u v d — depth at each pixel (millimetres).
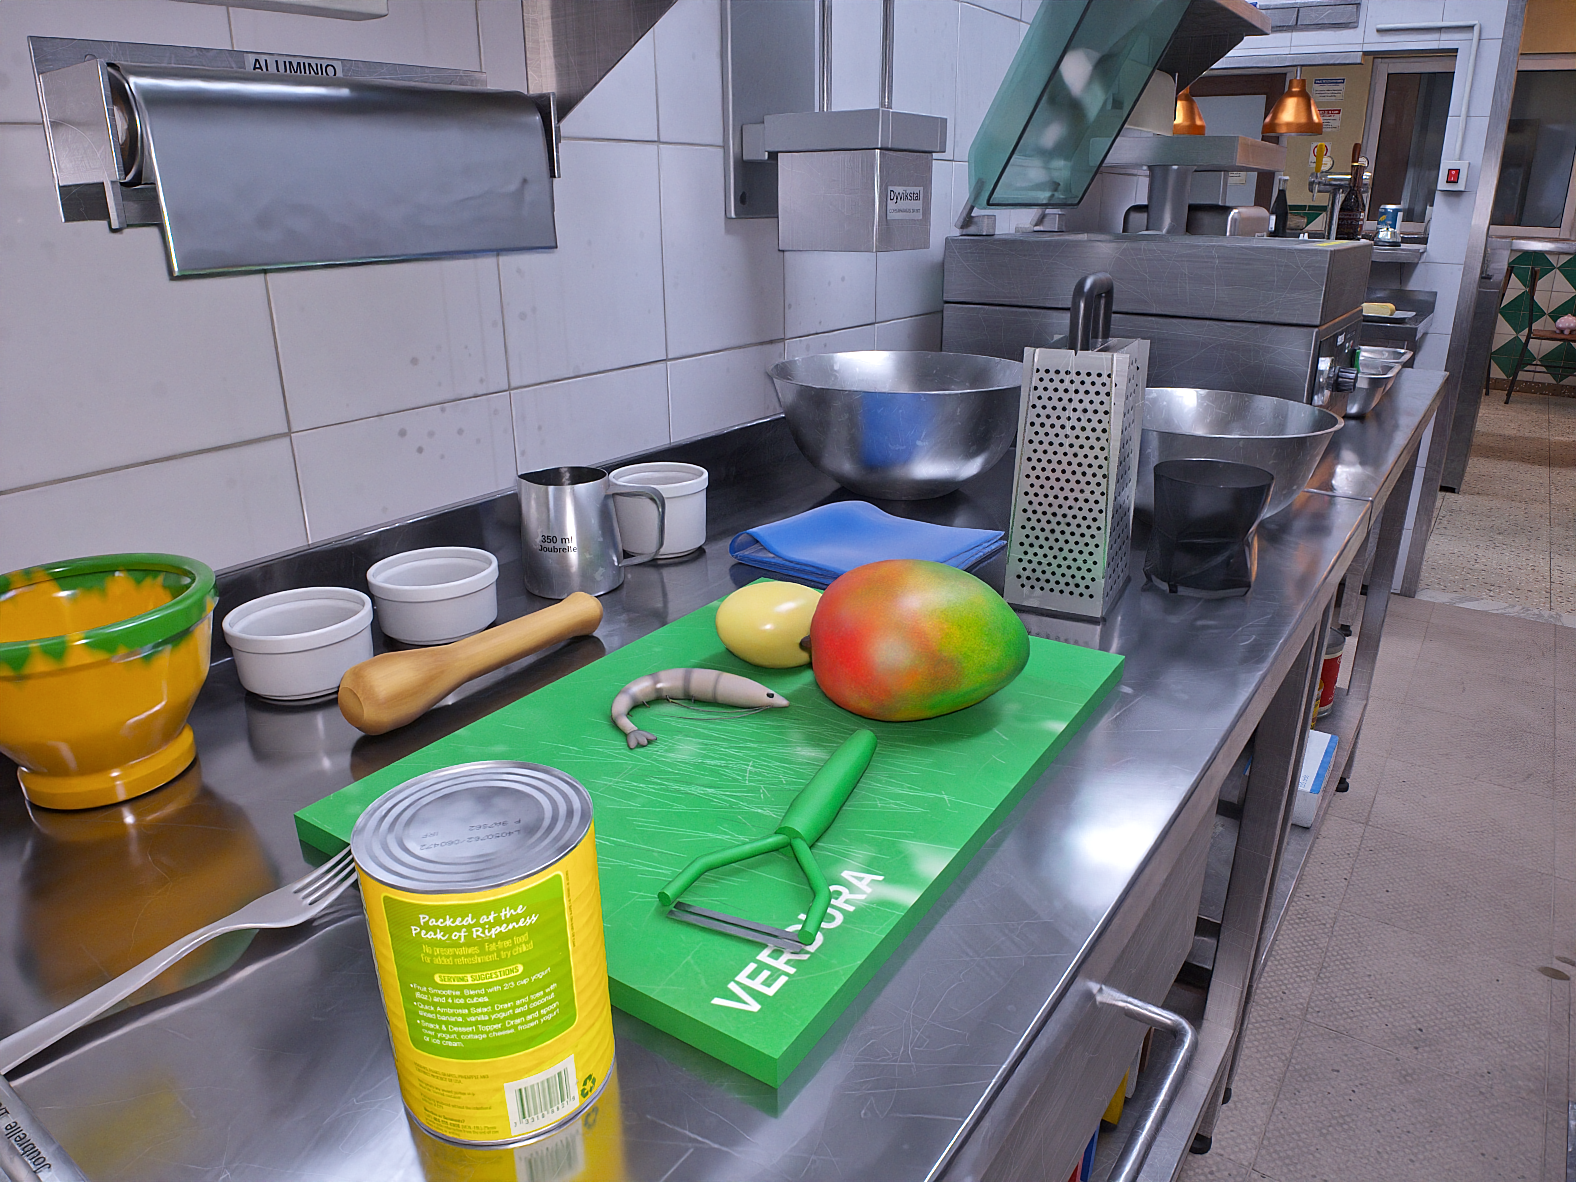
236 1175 322
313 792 542
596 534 797
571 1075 342
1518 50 2686
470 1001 315
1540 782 2203
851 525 935
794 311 1186
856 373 1194
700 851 469
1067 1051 448
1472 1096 1416
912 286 1393
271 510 725
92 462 622
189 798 536
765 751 554
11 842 495
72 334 598
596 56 795
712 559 893
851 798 510
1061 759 572
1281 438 850
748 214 1066
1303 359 1108
